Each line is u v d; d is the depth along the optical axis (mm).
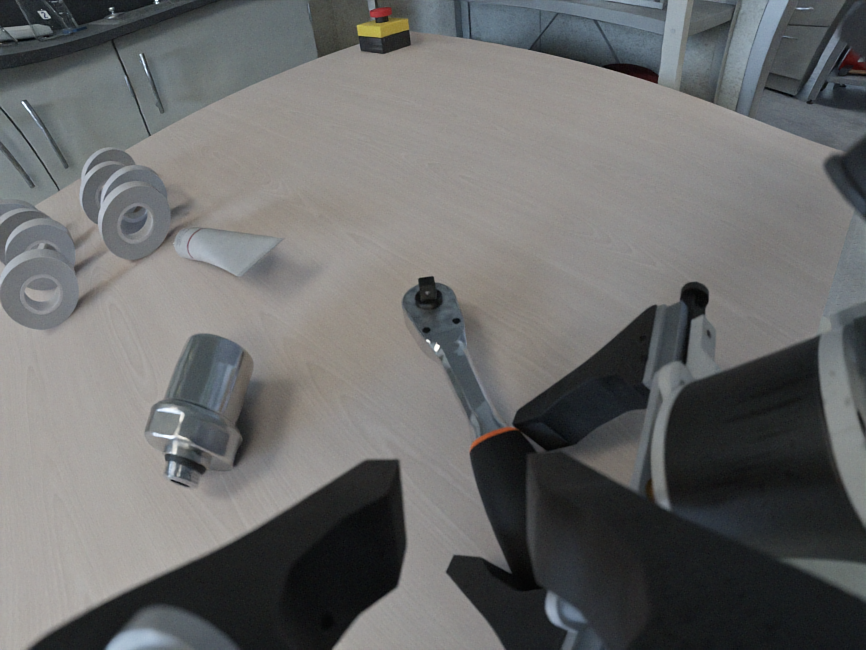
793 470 80
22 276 301
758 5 795
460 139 477
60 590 193
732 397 102
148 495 233
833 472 73
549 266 331
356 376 281
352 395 272
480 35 1424
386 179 433
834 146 1934
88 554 206
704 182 396
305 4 1125
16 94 755
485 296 316
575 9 776
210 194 459
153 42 896
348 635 181
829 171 54
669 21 657
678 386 134
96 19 1199
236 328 318
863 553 74
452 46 747
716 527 97
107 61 843
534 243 350
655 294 304
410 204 399
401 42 758
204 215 430
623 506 81
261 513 225
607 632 72
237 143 544
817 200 372
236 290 346
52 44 756
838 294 1233
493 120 506
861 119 2149
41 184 865
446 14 1458
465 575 169
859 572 724
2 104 748
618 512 79
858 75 2171
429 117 525
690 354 159
